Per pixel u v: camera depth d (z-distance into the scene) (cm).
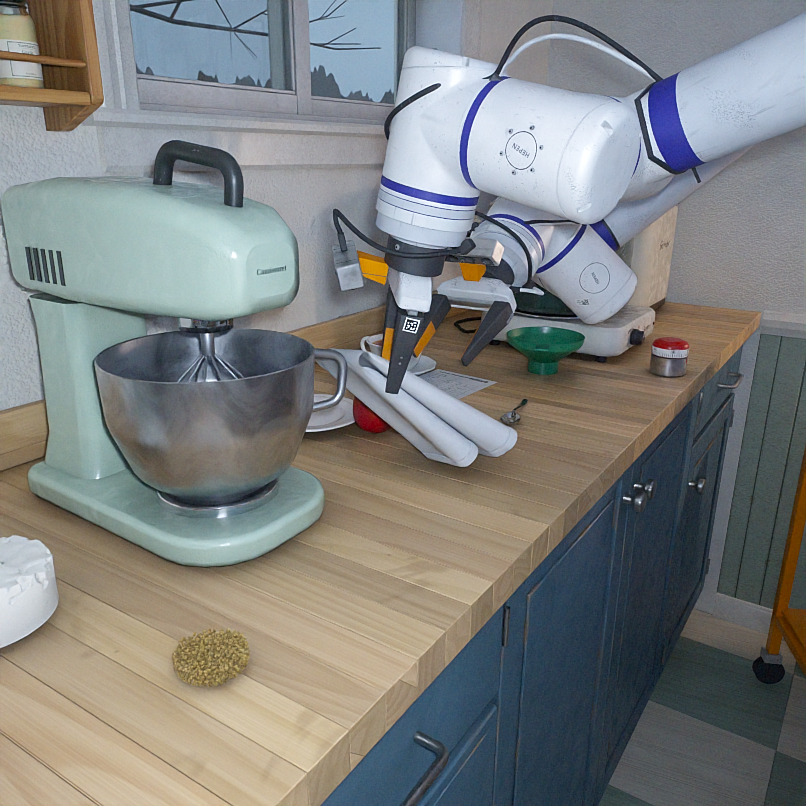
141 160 98.8
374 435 101.9
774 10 169.2
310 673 55.4
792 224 178.2
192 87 114.2
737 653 199.0
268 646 58.4
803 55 58.9
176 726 50.3
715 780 159.0
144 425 64.6
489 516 79.5
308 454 95.3
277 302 66.8
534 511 80.7
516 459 94.4
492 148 63.2
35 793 45.1
